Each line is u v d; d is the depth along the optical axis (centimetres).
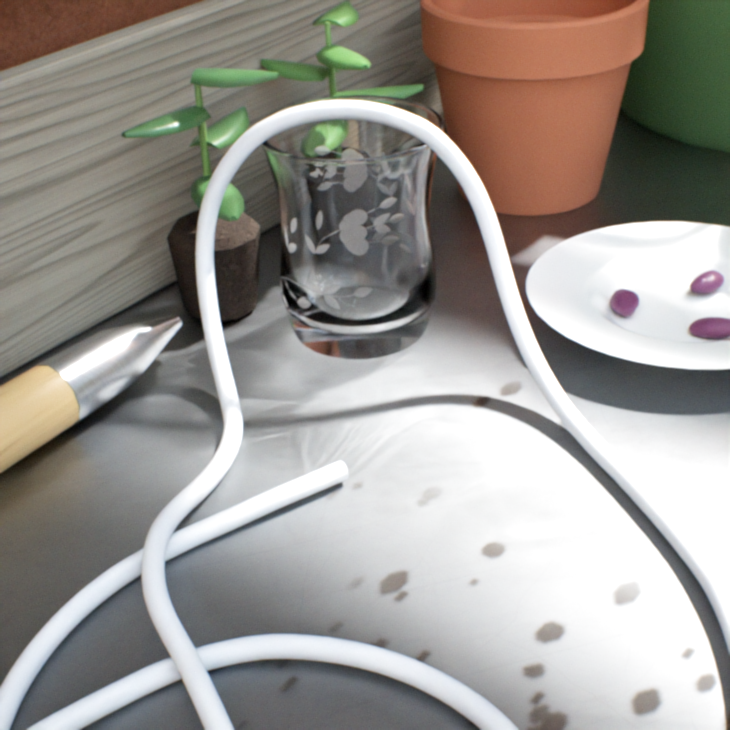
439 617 42.5
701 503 47.1
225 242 58.3
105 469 50.8
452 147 51.8
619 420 52.0
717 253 61.5
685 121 76.2
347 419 53.1
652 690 39.2
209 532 46.1
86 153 57.3
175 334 60.0
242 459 50.9
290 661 41.0
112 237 60.1
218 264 58.6
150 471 50.5
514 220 69.1
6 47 59.9
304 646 40.4
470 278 63.5
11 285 56.1
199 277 55.0
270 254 67.0
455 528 46.5
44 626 42.0
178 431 52.9
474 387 54.7
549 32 62.2
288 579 44.5
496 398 53.9
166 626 40.4
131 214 60.7
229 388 53.7
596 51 63.3
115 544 46.6
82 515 48.3
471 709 37.9
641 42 65.9
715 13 71.1
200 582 44.6
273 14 64.5
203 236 54.5
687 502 47.2
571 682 39.7
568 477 48.9
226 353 54.9
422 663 39.5
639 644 41.0
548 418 52.4
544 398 53.7
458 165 51.9
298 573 44.8
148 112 59.6
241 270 59.3
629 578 43.7
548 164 67.4
